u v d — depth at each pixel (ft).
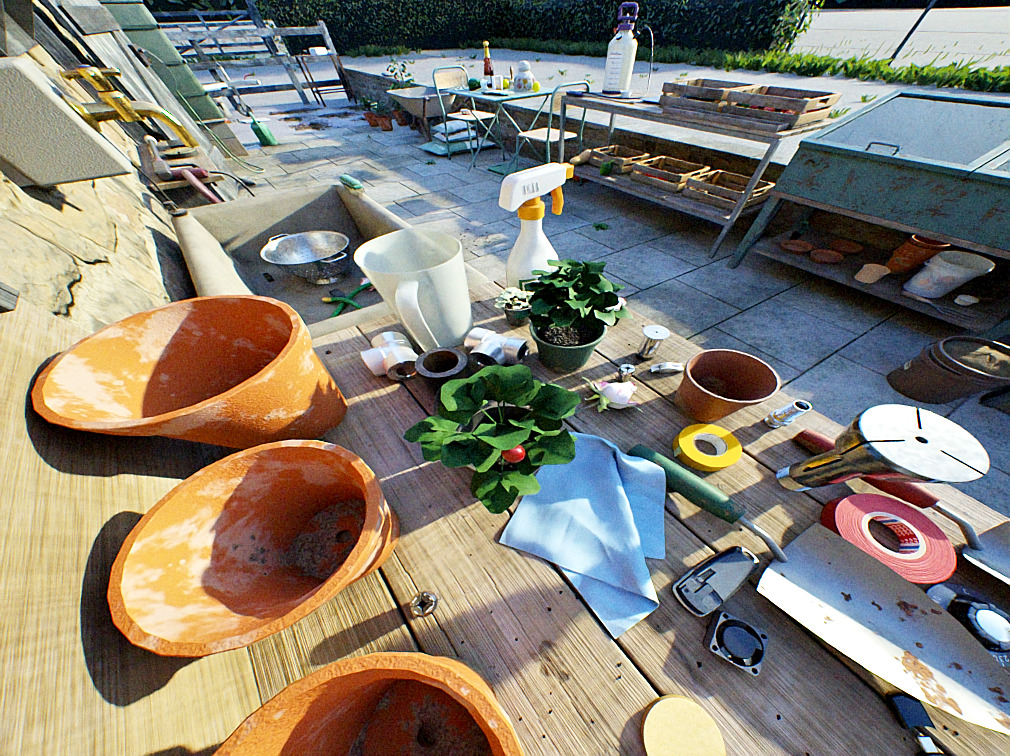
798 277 6.686
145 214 3.276
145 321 1.028
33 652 0.534
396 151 12.927
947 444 0.742
